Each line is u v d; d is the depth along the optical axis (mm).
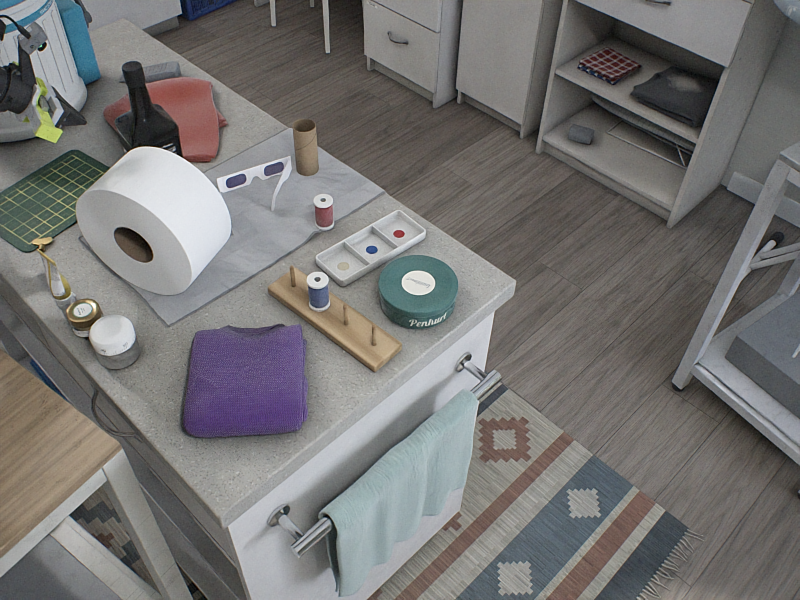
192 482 1026
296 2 3802
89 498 1990
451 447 1312
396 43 3137
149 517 1206
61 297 1204
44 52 1444
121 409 1103
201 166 1474
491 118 3169
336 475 1239
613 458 2107
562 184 2892
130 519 1163
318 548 1356
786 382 2009
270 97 3240
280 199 1412
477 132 3102
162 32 3582
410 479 1252
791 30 2431
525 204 2811
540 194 2851
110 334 1112
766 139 2688
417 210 2777
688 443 2143
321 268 1290
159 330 1200
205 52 3472
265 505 1115
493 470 2070
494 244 2666
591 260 2623
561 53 2707
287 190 1424
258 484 1026
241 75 3350
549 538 1943
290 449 1063
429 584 1858
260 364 1107
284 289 1242
